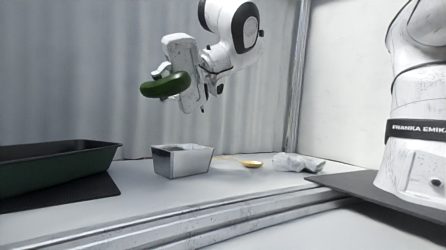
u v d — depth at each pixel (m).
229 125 1.001
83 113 0.692
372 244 0.344
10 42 0.601
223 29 0.547
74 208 0.387
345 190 0.437
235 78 0.992
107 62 0.718
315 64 1.153
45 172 0.439
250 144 1.079
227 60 0.571
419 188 0.418
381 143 0.919
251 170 0.727
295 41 1.224
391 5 0.916
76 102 0.676
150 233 0.252
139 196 0.449
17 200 0.402
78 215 0.363
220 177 0.618
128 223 0.263
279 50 1.144
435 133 0.412
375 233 0.379
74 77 0.670
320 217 0.417
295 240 0.330
